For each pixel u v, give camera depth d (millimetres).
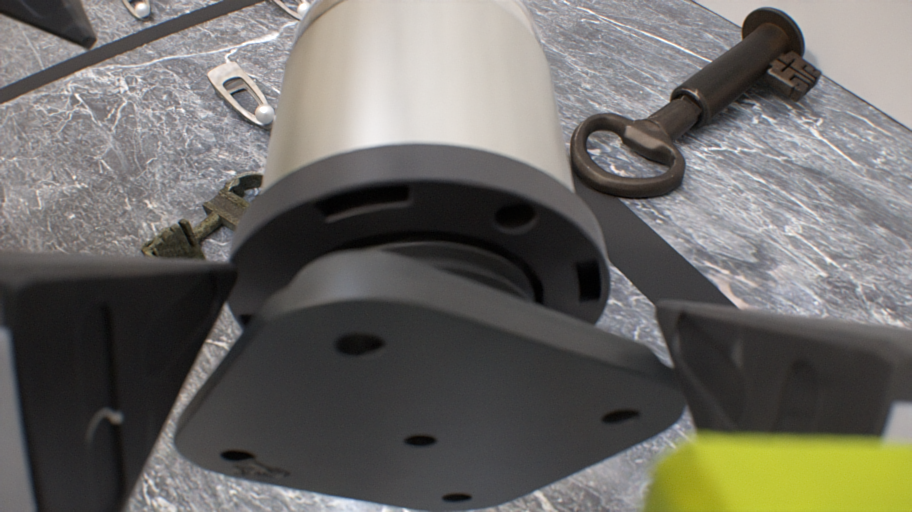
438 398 93
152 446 75
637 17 400
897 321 234
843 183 286
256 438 103
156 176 331
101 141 360
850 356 54
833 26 325
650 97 341
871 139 306
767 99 333
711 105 305
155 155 344
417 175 93
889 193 280
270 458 110
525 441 107
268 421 98
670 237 273
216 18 450
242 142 344
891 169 290
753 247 265
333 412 96
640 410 99
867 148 302
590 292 121
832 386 56
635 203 288
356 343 84
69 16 133
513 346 82
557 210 99
